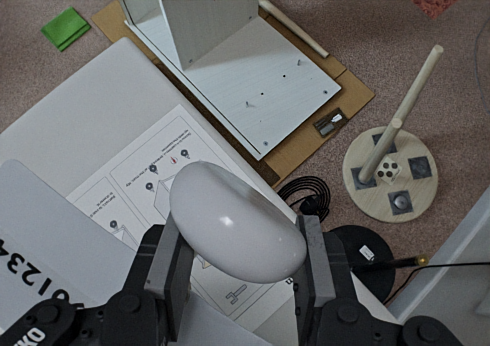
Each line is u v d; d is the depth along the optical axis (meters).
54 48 1.262
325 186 1.088
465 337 0.561
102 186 0.352
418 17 1.288
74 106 0.381
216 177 0.094
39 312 0.076
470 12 1.301
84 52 1.252
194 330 0.141
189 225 0.088
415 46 1.245
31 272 0.138
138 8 1.219
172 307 0.092
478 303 0.618
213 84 1.175
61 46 1.258
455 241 0.955
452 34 1.264
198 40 1.121
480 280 0.684
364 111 1.164
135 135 0.369
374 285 0.968
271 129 1.123
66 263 0.137
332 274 0.101
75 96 0.385
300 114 1.138
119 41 0.407
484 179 1.086
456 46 1.247
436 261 0.955
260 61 1.201
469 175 1.091
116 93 0.385
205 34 1.122
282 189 1.082
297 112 1.141
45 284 0.138
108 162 0.360
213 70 1.192
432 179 1.066
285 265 0.089
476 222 0.929
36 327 0.074
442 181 1.086
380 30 1.267
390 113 1.161
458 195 1.071
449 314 0.679
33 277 0.138
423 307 0.814
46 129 0.373
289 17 1.285
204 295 0.319
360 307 0.084
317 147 1.121
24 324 0.074
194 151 0.362
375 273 0.978
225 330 0.140
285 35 1.253
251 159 1.111
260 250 0.085
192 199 0.089
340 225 1.050
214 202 0.086
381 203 1.046
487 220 0.911
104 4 1.322
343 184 1.089
